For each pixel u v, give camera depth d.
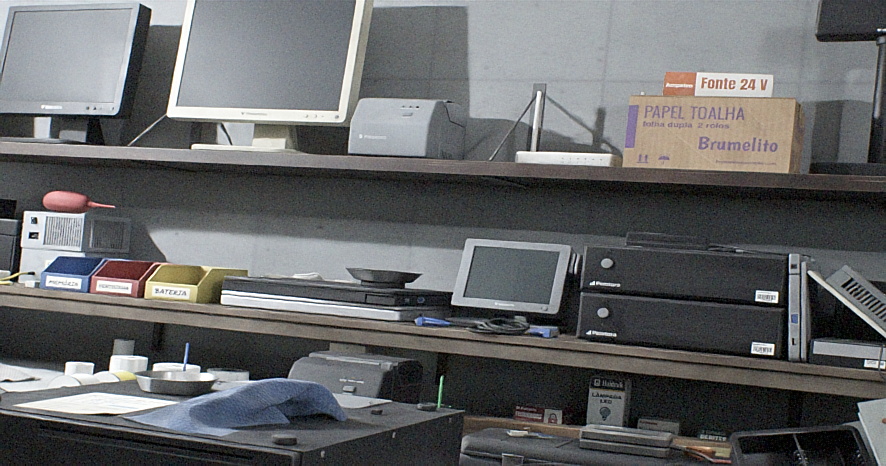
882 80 1.791
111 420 1.142
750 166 1.780
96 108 2.301
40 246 2.323
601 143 2.074
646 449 1.439
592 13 2.101
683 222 2.008
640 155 1.841
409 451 1.272
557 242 2.089
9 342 2.527
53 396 1.280
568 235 2.083
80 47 2.352
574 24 2.112
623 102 2.066
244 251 2.329
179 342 2.367
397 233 2.207
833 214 1.918
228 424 1.157
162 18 2.450
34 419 1.135
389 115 2.010
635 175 1.823
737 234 1.973
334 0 2.163
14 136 2.570
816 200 1.930
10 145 2.292
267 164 2.072
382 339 1.879
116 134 2.469
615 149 2.064
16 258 2.345
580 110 2.094
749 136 1.784
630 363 1.727
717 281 1.710
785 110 1.769
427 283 2.176
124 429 1.099
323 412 1.249
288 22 2.187
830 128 1.932
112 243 2.363
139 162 2.216
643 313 1.748
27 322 2.514
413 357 2.174
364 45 2.153
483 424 1.811
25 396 1.264
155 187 2.421
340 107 2.114
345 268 2.060
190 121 2.403
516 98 2.141
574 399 2.053
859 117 1.916
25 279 2.331
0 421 1.149
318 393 1.245
